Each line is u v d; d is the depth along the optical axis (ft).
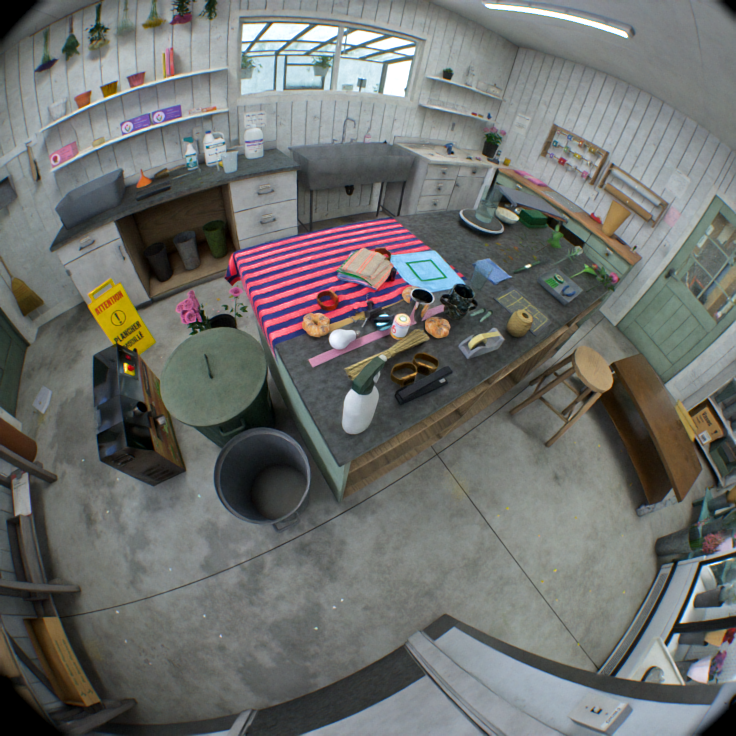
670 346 7.301
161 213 6.112
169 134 4.651
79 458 3.702
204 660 2.344
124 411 3.182
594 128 6.421
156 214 6.027
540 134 8.316
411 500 4.732
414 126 8.376
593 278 4.868
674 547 3.579
